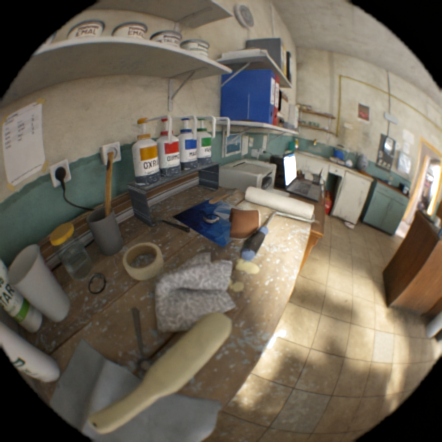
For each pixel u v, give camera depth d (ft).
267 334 0.764
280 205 1.854
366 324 2.704
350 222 7.435
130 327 0.727
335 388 1.493
